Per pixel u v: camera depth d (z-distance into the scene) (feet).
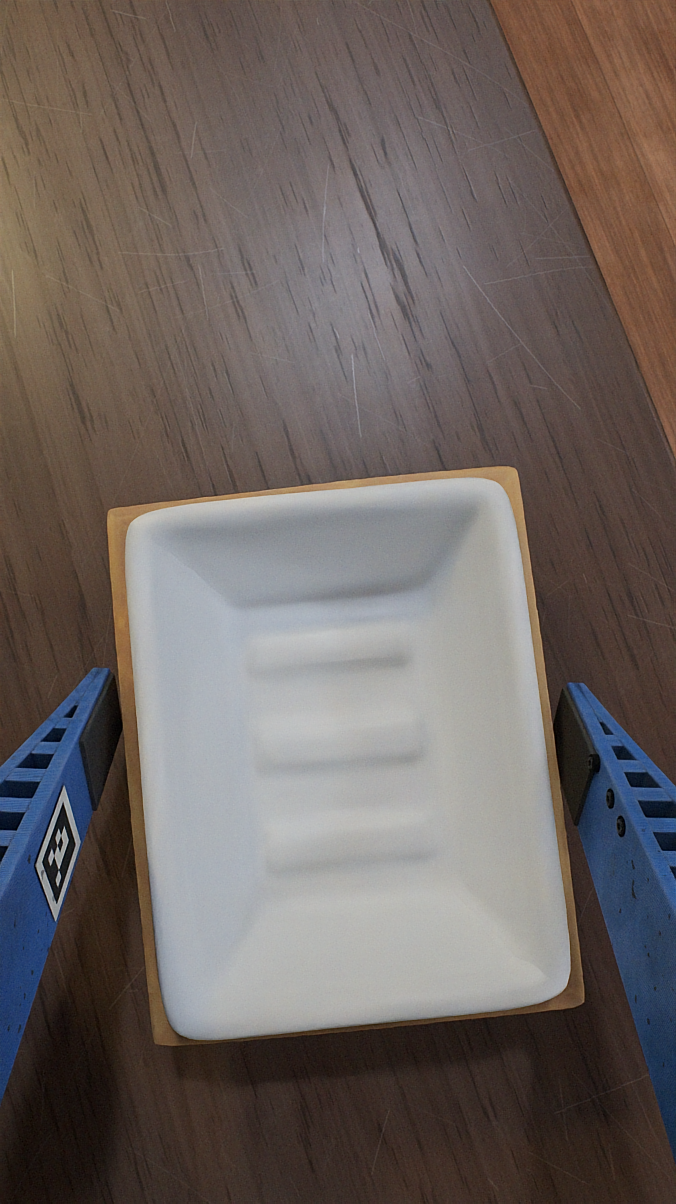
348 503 0.550
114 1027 0.675
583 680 0.697
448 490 0.551
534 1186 0.659
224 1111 0.668
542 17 3.373
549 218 0.736
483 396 0.722
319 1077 0.669
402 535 0.578
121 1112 0.668
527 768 0.531
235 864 0.596
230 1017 0.519
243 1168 0.663
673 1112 0.381
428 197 0.740
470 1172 0.661
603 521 0.710
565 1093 0.666
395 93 0.750
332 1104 0.667
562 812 0.569
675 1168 0.659
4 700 0.701
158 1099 0.669
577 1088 0.666
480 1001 0.518
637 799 0.467
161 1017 0.561
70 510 0.716
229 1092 0.669
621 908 0.458
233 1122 0.667
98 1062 0.672
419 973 0.535
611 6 3.375
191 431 0.722
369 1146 0.664
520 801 0.535
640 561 0.706
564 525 0.710
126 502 0.716
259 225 0.739
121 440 0.722
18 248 0.740
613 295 3.255
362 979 0.535
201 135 0.748
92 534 0.714
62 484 0.718
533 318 0.728
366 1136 0.665
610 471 0.714
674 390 3.216
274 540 0.571
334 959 0.555
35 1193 0.663
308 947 0.568
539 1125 0.664
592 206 3.291
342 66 0.753
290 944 0.573
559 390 0.721
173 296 0.733
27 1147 0.667
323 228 0.738
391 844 0.604
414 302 0.730
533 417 0.719
